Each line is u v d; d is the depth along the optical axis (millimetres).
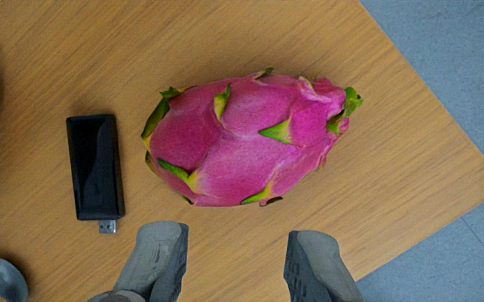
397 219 247
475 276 1088
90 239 297
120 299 78
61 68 290
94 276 299
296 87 197
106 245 294
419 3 1060
